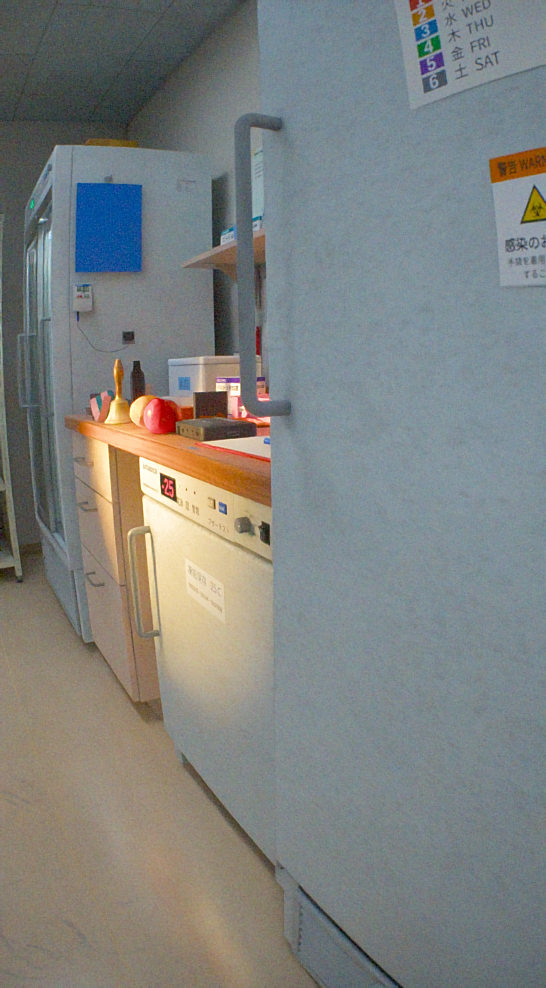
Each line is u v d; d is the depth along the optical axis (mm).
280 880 958
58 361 1823
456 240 363
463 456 391
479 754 396
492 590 379
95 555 1729
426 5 318
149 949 818
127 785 1332
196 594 1048
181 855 1092
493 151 315
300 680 626
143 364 1966
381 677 499
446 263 375
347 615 536
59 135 2817
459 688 414
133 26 1850
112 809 1236
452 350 386
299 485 582
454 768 421
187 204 1926
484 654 389
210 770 1130
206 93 2078
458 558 406
